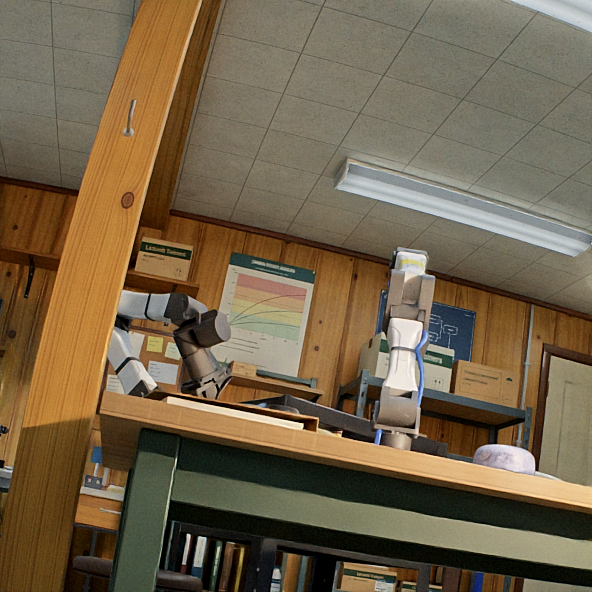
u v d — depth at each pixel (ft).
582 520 4.519
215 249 14.505
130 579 3.827
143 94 5.131
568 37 8.051
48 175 13.455
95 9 8.674
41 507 4.663
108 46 9.455
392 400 5.048
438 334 15.337
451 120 10.225
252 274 14.606
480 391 14.078
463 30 8.317
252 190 13.204
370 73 9.465
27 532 4.624
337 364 14.799
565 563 4.460
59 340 4.810
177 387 14.005
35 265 13.551
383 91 9.818
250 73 9.810
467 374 14.081
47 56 9.748
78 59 9.792
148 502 3.895
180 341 5.953
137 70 5.142
